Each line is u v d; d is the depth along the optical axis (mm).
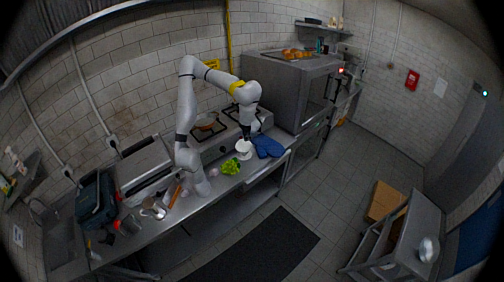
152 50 782
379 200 1477
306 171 2037
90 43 473
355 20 1805
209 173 925
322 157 2211
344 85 2037
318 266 1139
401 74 1666
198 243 1190
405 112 1875
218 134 1019
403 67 1579
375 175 1879
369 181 1818
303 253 1260
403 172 1836
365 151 2256
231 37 1097
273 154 1034
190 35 889
